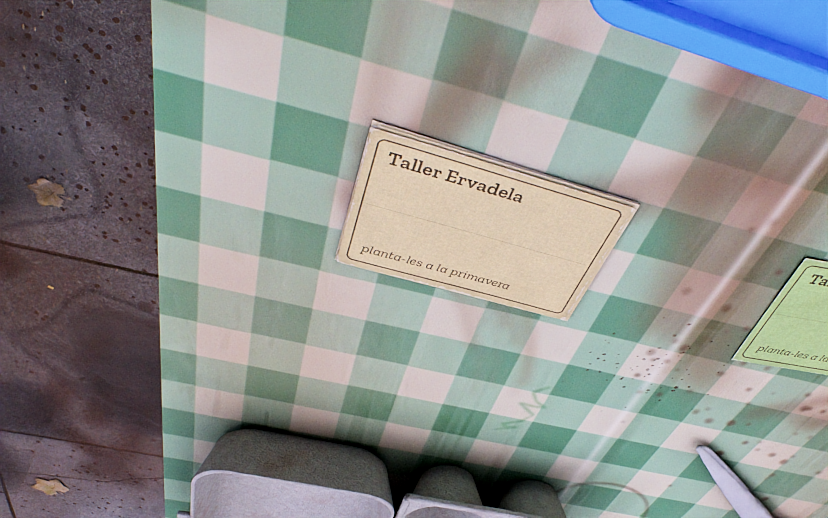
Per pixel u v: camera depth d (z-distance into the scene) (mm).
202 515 422
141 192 1171
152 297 1347
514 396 376
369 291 322
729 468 415
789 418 387
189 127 262
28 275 1309
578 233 293
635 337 342
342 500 451
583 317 332
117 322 1398
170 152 270
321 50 240
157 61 244
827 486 436
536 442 406
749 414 385
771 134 262
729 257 305
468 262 305
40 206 1194
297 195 284
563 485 439
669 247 301
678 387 369
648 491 443
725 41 136
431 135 264
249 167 275
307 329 340
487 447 411
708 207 286
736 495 430
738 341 343
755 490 441
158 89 251
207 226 296
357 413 388
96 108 1061
